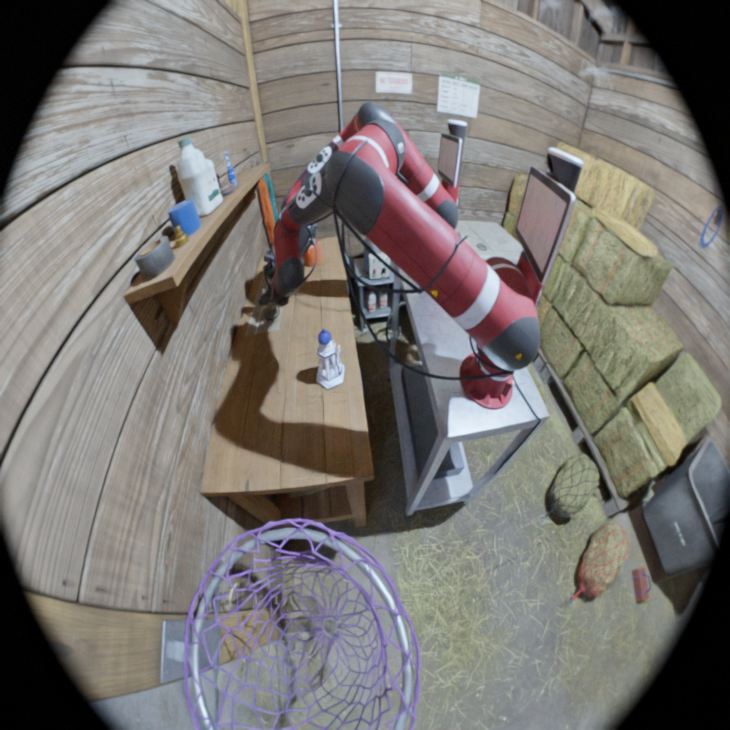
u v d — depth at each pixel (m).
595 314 1.233
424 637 0.927
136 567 0.305
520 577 1.031
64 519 0.180
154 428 0.455
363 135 0.324
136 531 0.334
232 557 0.448
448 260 0.329
